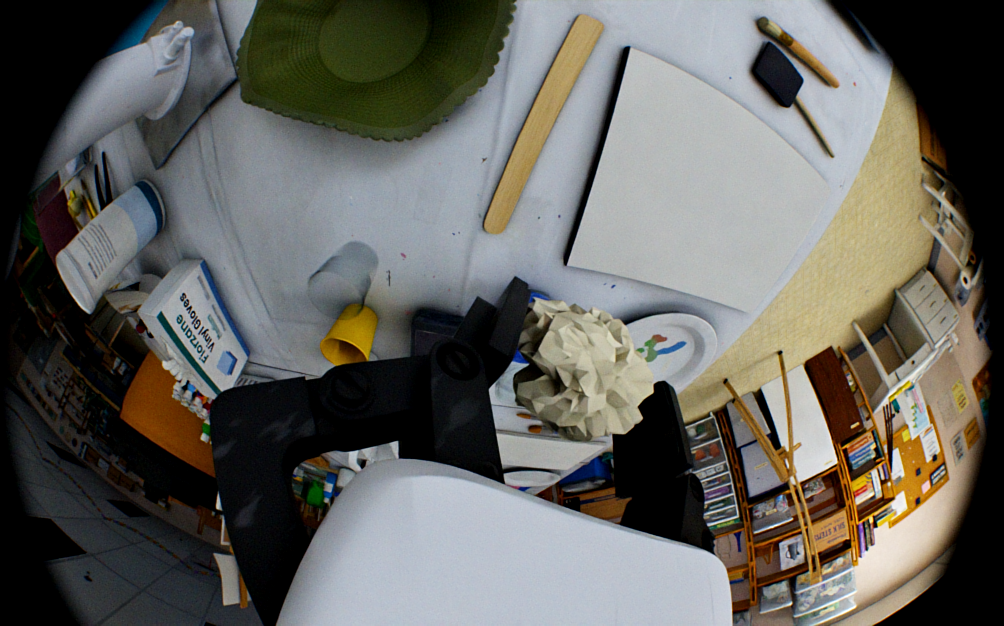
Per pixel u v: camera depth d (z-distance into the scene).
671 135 0.164
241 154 0.174
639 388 0.093
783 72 0.065
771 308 1.126
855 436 0.989
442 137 0.197
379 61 0.129
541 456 0.767
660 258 0.269
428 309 0.366
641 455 0.092
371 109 0.139
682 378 0.437
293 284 0.328
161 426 0.733
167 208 0.188
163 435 0.733
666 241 0.251
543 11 0.101
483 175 0.227
